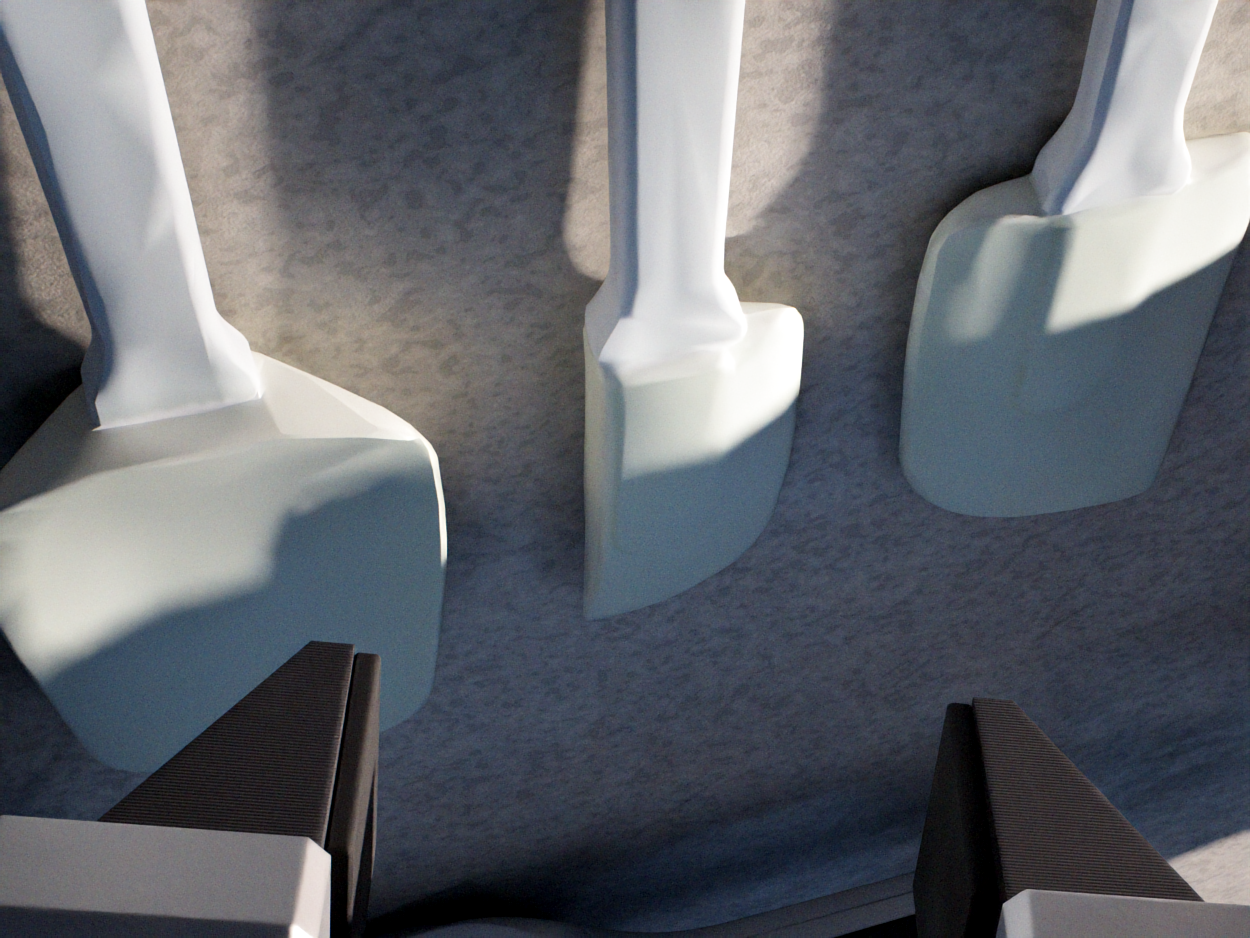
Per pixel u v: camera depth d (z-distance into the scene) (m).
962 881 0.201
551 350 0.369
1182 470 0.459
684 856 0.546
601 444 0.371
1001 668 0.510
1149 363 0.405
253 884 0.176
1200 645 0.529
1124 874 0.197
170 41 0.295
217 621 0.381
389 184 0.327
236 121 0.310
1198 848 0.639
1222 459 0.459
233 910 0.174
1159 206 0.364
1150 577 0.493
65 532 0.343
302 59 0.304
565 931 0.524
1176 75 0.340
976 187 0.365
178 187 0.302
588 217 0.345
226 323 0.333
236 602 0.377
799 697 0.494
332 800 0.193
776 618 0.462
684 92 0.313
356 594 0.383
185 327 0.324
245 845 0.179
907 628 0.482
